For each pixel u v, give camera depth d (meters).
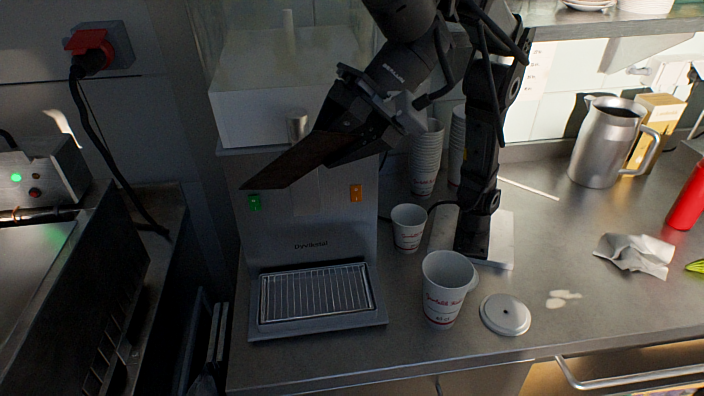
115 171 0.785
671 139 1.237
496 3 0.515
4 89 0.908
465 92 0.699
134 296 0.830
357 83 0.429
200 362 1.133
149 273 0.941
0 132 0.658
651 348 1.100
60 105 0.947
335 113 0.490
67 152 0.700
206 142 1.057
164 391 0.868
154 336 0.835
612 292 0.827
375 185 0.737
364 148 0.483
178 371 0.961
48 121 0.965
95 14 0.845
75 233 0.665
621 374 1.044
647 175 1.144
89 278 0.674
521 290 0.835
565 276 0.862
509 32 0.584
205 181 1.128
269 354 0.731
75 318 0.625
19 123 0.959
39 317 0.546
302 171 0.541
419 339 0.750
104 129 0.996
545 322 0.774
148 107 0.978
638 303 0.805
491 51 0.622
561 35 0.760
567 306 0.802
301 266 0.837
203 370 0.827
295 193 0.690
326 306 0.756
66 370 0.592
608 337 0.749
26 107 0.939
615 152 1.023
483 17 0.440
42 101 0.935
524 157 1.200
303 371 0.705
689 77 1.074
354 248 0.827
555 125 1.175
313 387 0.709
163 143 1.040
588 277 0.859
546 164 1.196
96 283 0.694
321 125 0.498
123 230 0.811
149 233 1.048
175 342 0.960
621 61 1.022
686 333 0.780
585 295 0.822
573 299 0.815
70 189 0.700
